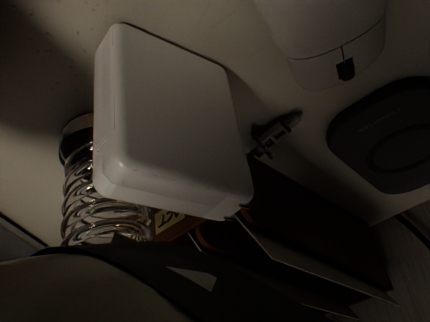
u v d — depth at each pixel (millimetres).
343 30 214
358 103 315
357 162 362
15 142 299
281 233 323
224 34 252
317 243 361
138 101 203
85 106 282
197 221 321
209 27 247
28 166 321
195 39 252
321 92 303
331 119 329
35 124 288
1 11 221
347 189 417
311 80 248
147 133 194
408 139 346
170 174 189
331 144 336
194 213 214
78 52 248
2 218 365
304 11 202
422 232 488
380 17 219
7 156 309
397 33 271
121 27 228
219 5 237
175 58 240
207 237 327
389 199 446
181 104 220
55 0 220
